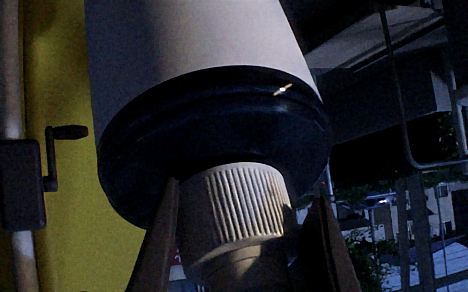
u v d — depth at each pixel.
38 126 1.501
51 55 1.595
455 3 1.999
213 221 0.113
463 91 1.968
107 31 0.134
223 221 0.112
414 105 3.742
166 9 0.126
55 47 1.625
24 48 1.552
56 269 1.456
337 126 4.676
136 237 2.048
